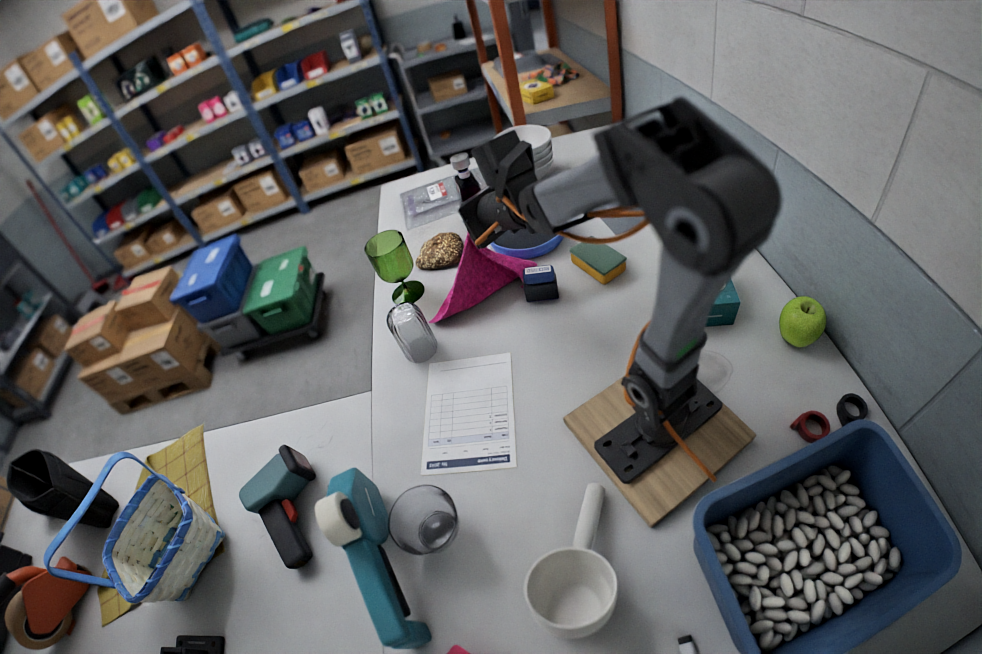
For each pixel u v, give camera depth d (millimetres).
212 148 2899
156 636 476
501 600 479
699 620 416
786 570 404
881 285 483
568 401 655
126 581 458
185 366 1938
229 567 550
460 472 608
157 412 2033
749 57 608
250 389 2014
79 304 2769
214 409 1969
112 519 630
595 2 1138
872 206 464
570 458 593
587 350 711
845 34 401
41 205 2619
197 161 2934
